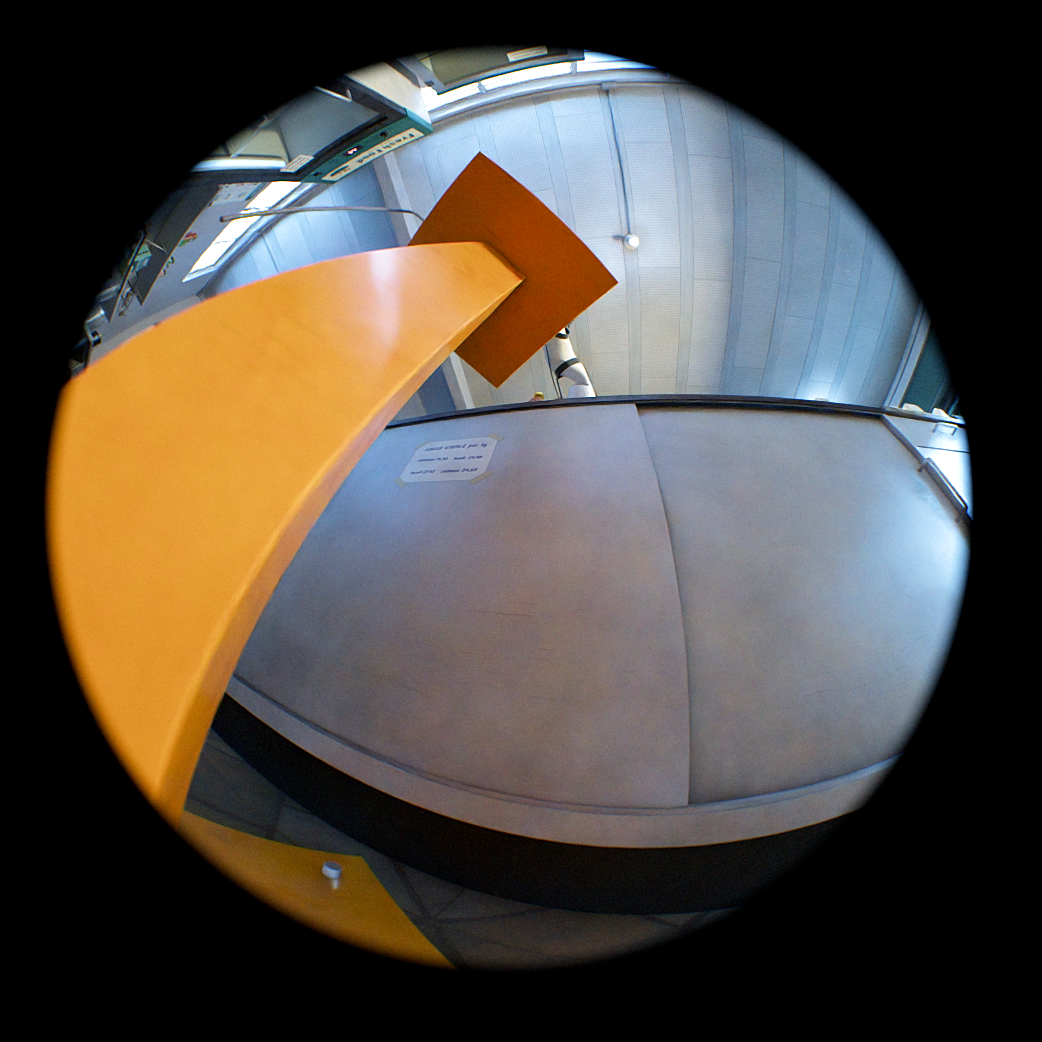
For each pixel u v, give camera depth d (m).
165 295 1.492
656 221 1.507
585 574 0.397
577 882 0.173
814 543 0.335
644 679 0.286
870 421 0.464
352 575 0.485
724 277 1.658
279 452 0.084
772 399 0.565
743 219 1.264
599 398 0.695
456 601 0.411
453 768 0.259
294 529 0.099
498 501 0.532
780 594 0.309
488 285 0.293
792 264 1.349
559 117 1.044
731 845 0.154
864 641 0.218
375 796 0.270
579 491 0.506
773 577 0.328
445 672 0.342
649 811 0.188
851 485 0.373
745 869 0.127
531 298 0.484
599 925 0.120
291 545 0.116
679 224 1.470
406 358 0.147
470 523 0.510
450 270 0.244
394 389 0.132
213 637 0.052
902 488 0.321
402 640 0.383
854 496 0.357
